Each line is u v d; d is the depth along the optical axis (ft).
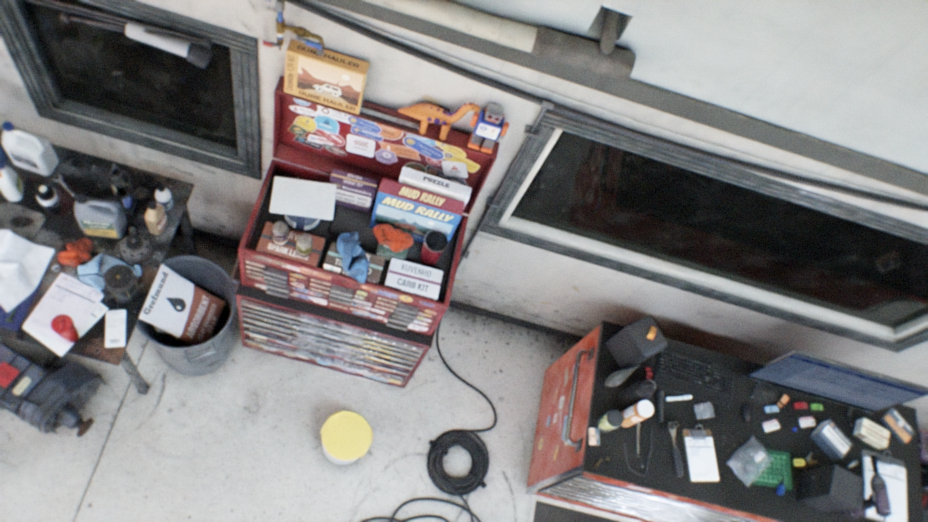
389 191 10.275
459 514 14.154
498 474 14.614
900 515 12.233
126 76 16.134
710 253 17.768
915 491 12.526
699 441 11.971
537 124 9.608
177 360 12.952
